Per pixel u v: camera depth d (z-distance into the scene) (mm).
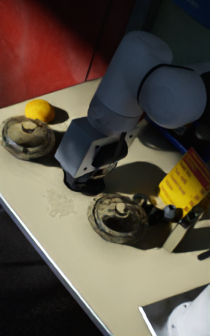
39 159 1107
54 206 1030
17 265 1716
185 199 1076
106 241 1006
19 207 1003
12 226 1820
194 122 1300
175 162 1227
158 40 647
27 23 1778
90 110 671
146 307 915
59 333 1588
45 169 1092
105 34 1491
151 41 634
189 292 964
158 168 1195
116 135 701
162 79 591
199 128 1219
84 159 701
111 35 1473
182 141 1286
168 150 1250
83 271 943
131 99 654
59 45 1678
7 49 1949
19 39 1856
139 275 972
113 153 722
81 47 1591
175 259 1023
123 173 1151
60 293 1689
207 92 607
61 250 961
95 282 934
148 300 938
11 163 1076
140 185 1140
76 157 707
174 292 967
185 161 1075
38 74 1840
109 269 962
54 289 1693
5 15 1873
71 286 916
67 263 945
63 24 1620
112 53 1498
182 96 578
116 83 648
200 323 817
